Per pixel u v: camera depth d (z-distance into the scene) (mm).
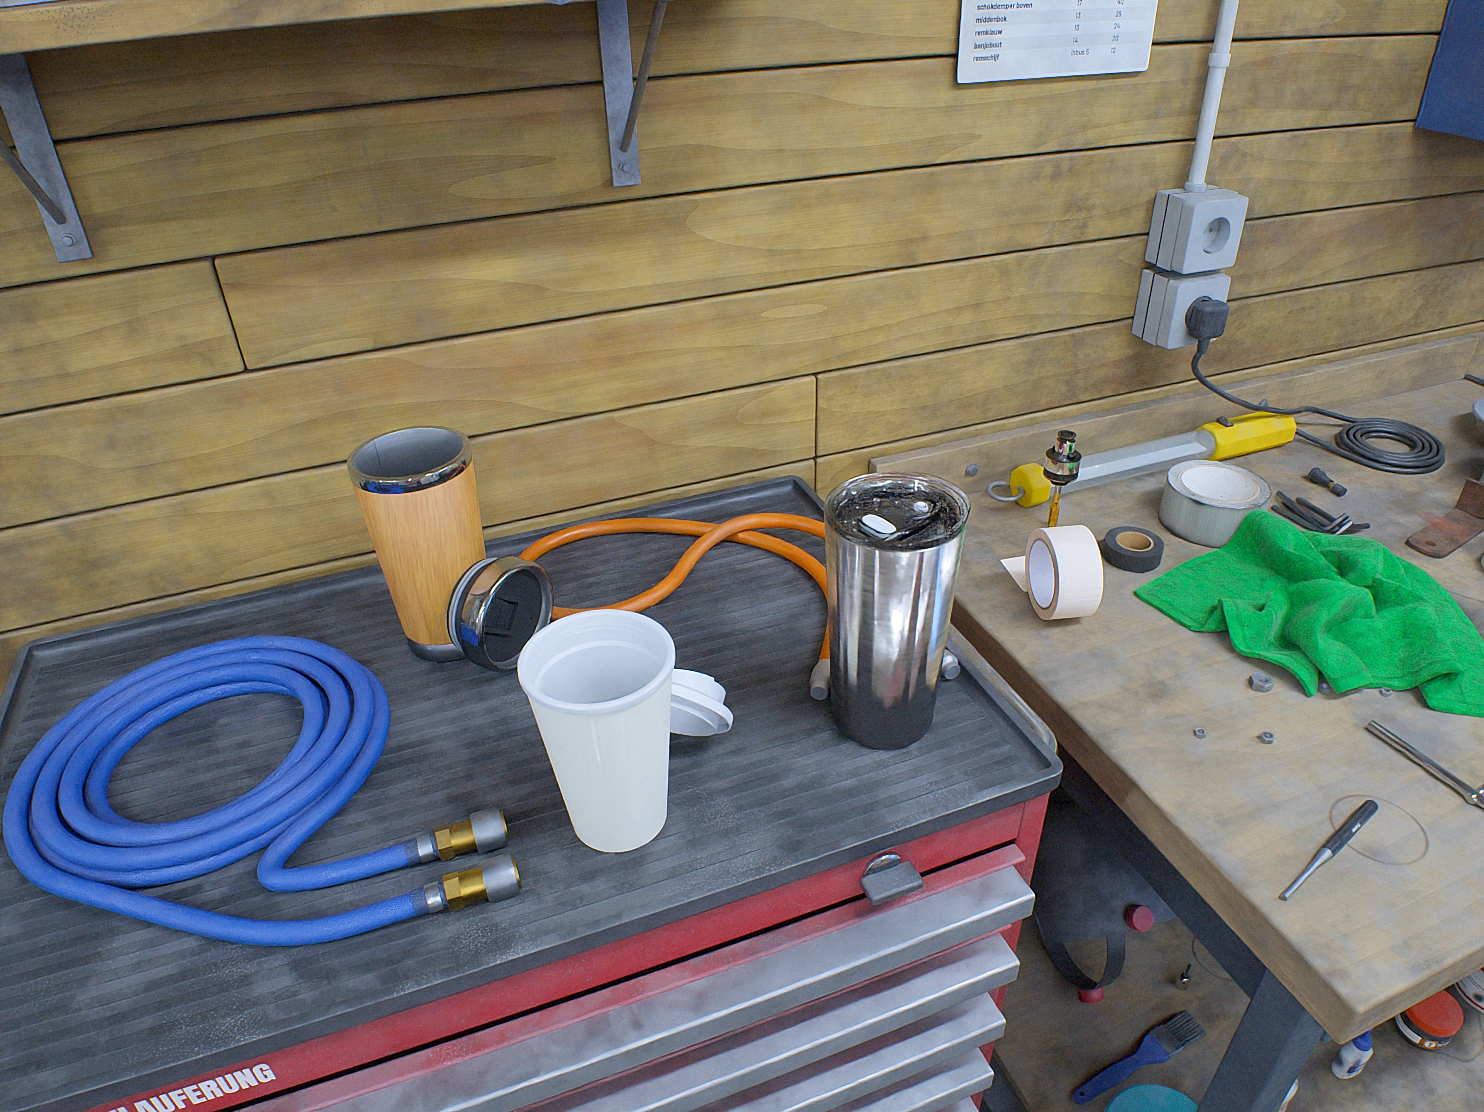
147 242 707
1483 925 613
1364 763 738
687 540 912
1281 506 1061
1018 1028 1276
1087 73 906
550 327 856
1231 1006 1287
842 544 592
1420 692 802
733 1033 642
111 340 730
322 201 737
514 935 560
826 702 720
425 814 639
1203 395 1166
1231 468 1035
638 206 830
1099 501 1080
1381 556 901
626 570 874
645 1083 616
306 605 842
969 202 942
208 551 843
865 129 866
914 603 598
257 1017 518
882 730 663
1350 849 670
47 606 814
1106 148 975
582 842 617
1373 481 1102
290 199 728
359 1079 543
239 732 708
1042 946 1379
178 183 695
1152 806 720
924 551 576
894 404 1032
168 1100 506
